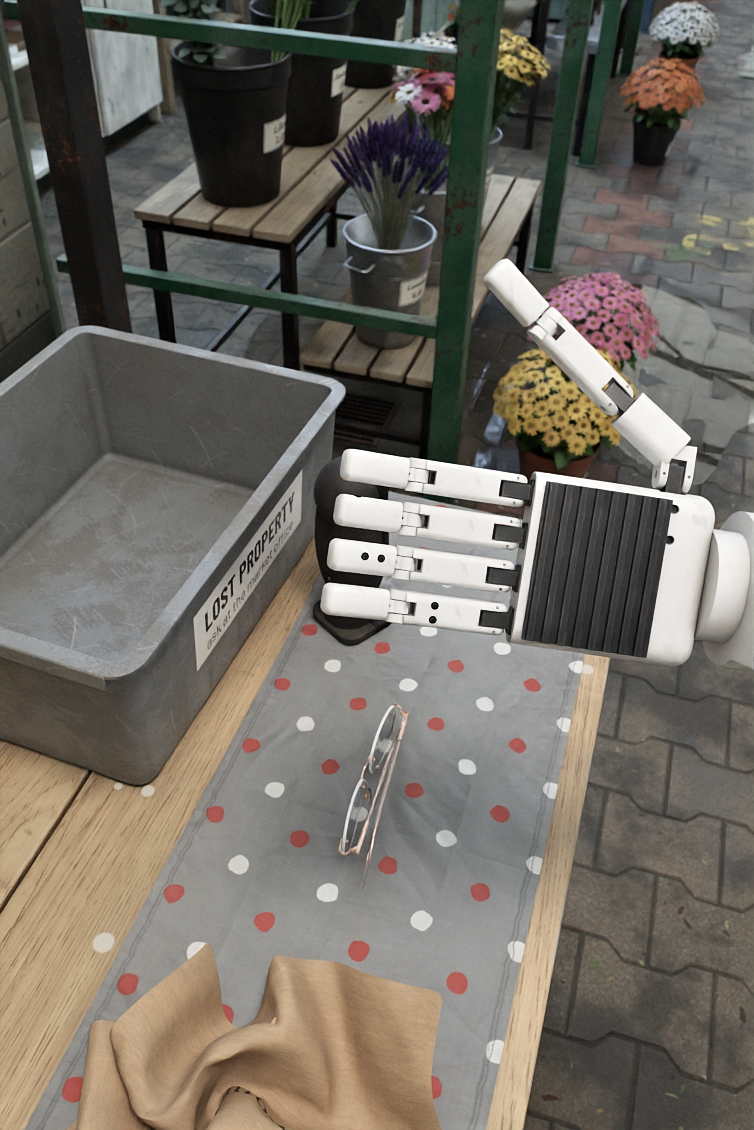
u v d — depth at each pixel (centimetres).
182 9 181.6
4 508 91.8
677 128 390.2
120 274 153.4
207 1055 54.2
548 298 239.7
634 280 321.6
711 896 157.4
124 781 74.7
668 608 44.3
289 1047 55.4
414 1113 55.6
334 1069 58.8
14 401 89.9
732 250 341.0
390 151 194.3
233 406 96.0
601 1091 135.1
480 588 44.9
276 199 216.4
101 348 97.6
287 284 213.0
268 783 75.5
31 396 92.0
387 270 208.8
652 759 177.3
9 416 89.7
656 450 44.5
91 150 138.8
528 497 44.9
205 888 68.8
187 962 58.6
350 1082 59.0
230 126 198.9
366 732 79.5
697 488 238.3
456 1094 59.2
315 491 78.2
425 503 101.4
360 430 232.7
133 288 307.7
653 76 377.6
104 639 85.7
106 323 154.1
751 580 42.8
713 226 356.0
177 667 72.7
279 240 204.0
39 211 205.0
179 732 77.2
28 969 64.3
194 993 58.5
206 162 206.6
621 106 456.0
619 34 475.4
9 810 73.3
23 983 63.6
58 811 73.4
